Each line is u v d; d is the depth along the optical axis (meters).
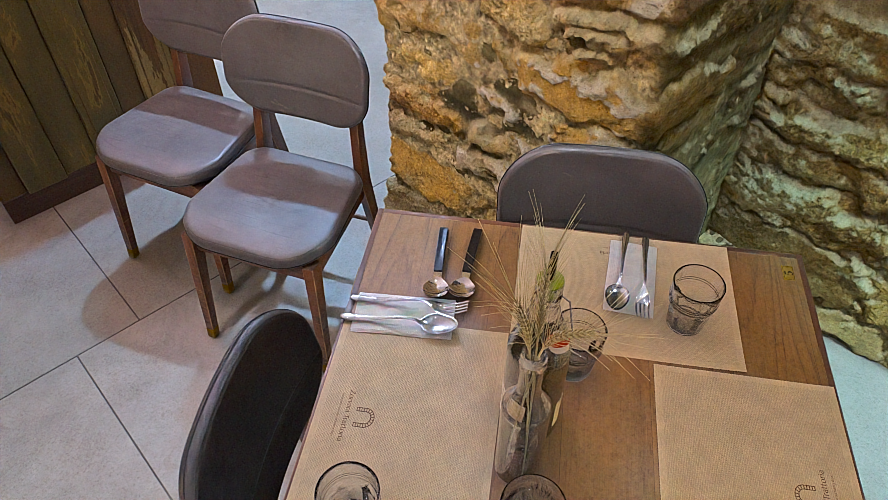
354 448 0.995
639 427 1.019
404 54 1.784
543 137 1.647
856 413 1.946
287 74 1.834
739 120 1.809
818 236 1.939
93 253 2.359
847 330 2.054
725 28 1.415
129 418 1.931
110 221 2.465
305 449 0.994
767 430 1.016
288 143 2.771
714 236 2.180
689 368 1.089
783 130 1.812
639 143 1.510
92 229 2.438
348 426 1.019
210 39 2.067
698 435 1.010
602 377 1.078
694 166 1.798
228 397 1.034
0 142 2.251
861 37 1.585
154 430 1.906
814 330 1.141
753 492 0.952
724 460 0.984
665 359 1.100
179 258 2.344
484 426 1.019
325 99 1.832
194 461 0.944
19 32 2.129
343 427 1.018
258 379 1.107
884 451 1.868
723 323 1.150
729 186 2.030
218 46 2.068
